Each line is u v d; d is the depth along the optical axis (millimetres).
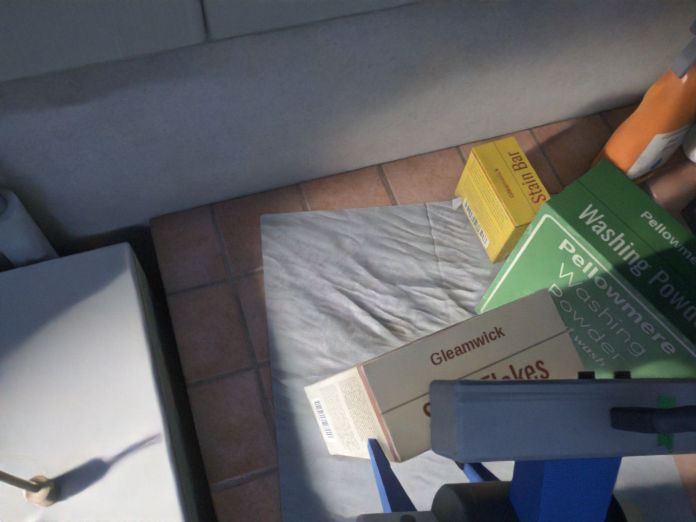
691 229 727
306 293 662
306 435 596
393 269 681
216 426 596
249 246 685
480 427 196
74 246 700
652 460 605
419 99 667
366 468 586
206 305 650
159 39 107
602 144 779
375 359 355
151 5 101
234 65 542
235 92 571
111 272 584
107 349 551
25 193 599
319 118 642
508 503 226
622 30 673
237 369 622
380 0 115
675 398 212
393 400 351
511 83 694
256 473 579
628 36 685
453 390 198
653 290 449
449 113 706
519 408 200
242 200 710
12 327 555
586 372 211
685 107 623
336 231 699
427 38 589
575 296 508
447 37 596
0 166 557
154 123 573
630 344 485
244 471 579
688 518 582
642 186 753
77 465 506
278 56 549
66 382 536
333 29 542
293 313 651
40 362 542
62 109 524
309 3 111
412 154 757
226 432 594
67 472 503
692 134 759
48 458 507
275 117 619
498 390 199
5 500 491
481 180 656
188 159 632
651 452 207
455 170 747
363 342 641
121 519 490
